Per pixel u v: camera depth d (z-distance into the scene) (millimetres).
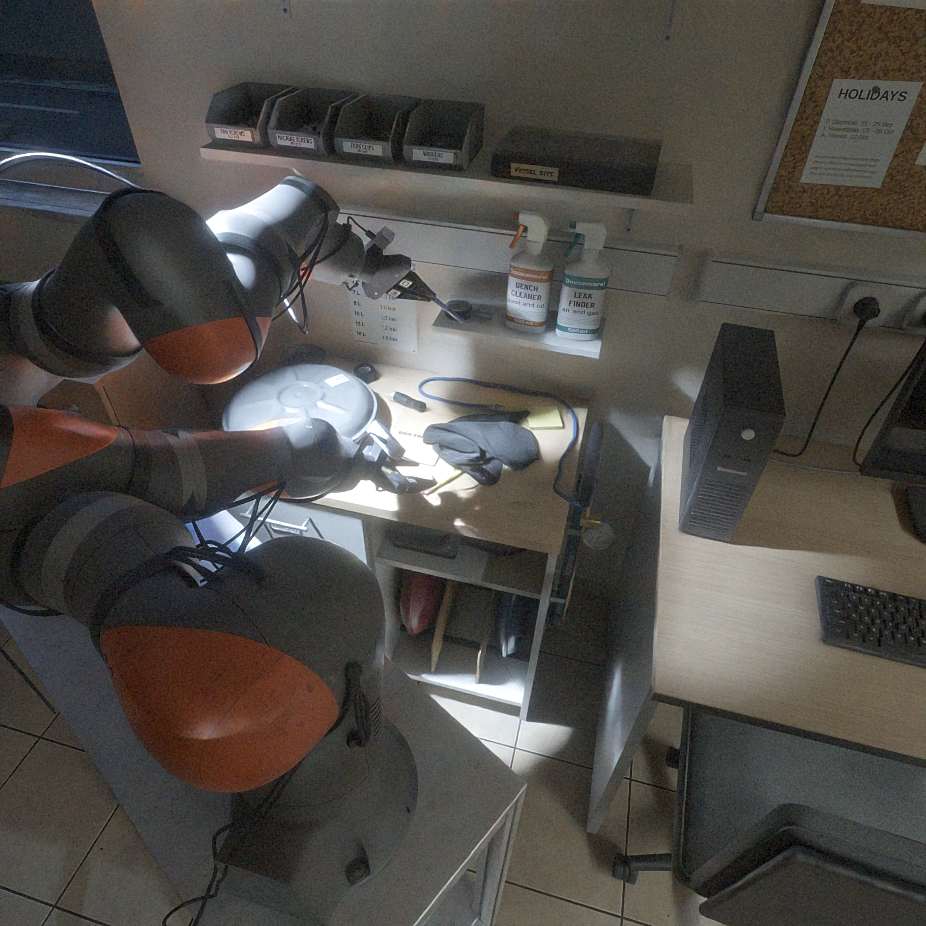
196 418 1843
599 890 1404
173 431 858
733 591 1107
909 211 1100
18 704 1686
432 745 875
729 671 990
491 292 1417
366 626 566
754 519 1240
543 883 1411
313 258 980
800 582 1127
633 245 1238
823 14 956
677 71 1063
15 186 1658
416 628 1614
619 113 1125
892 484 1329
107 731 876
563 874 1425
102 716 892
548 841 1475
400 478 1133
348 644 542
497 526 1207
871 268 1185
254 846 642
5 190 1634
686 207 998
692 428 1307
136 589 552
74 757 1587
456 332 1333
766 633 1045
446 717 905
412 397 1513
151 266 662
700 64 1049
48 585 607
